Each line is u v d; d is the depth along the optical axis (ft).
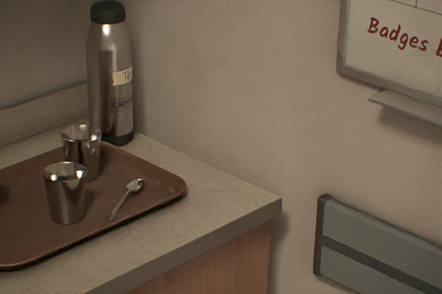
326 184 6.056
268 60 6.073
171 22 6.547
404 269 5.745
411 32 5.286
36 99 6.696
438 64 5.233
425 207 5.608
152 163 6.449
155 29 6.670
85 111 7.007
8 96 6.586
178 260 5.611
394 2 5.302
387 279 5.854
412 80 5.372
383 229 5.765
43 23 6.597
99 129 6.171
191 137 6.749
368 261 5.908
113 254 5.509
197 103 6.610
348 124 5.803
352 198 5.950
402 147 5.591
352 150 5.840
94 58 6.396
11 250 5.503
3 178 6.166
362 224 5.857
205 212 5.923
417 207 5.645
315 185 6.119
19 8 6.431
